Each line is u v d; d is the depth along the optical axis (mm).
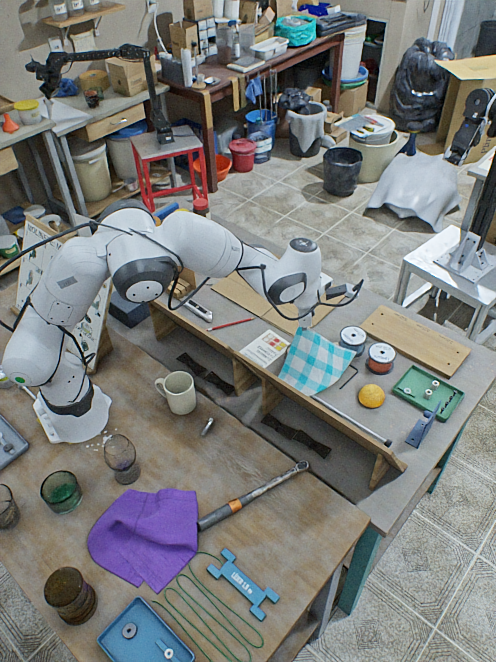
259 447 1326
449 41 4517
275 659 1547
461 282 2334
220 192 3823
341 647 1756
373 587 1886
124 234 964
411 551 1972
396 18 4167
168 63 3325
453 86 3947
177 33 3510
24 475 1288
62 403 1253
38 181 3515
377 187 3568
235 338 1680
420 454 1366
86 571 1122
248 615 1053
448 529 2027
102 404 1381
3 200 3389
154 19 3503
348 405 1482
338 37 4101
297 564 1120
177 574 1113
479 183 2422
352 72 4458
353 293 1347
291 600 1070
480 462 2226
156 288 961
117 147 3475
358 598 1766
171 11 3689
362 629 1792
